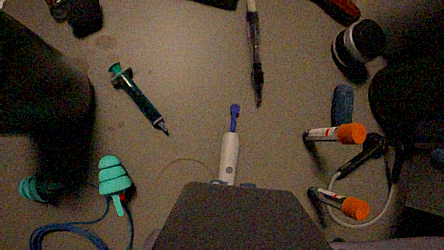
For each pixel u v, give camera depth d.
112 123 0.194
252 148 0.216
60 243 0.177
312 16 0.237
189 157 0.205
